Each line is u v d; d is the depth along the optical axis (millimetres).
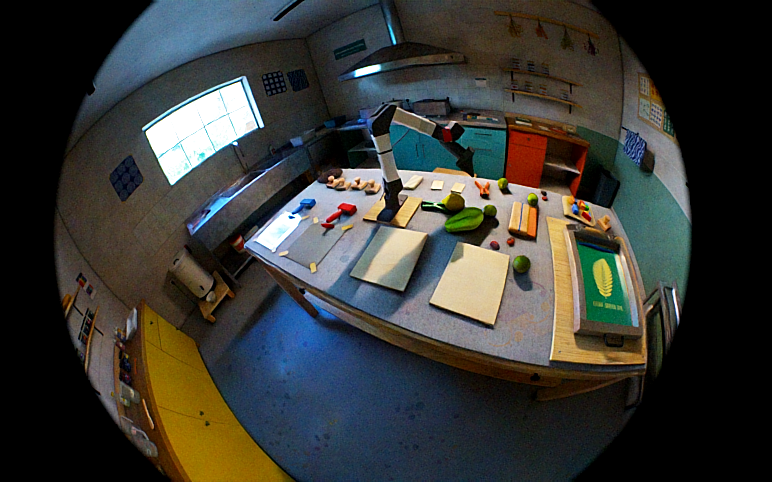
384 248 722
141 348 463
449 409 806
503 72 1511
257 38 1480
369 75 2444
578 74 827
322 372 1167
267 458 533
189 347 1140
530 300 433
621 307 225
